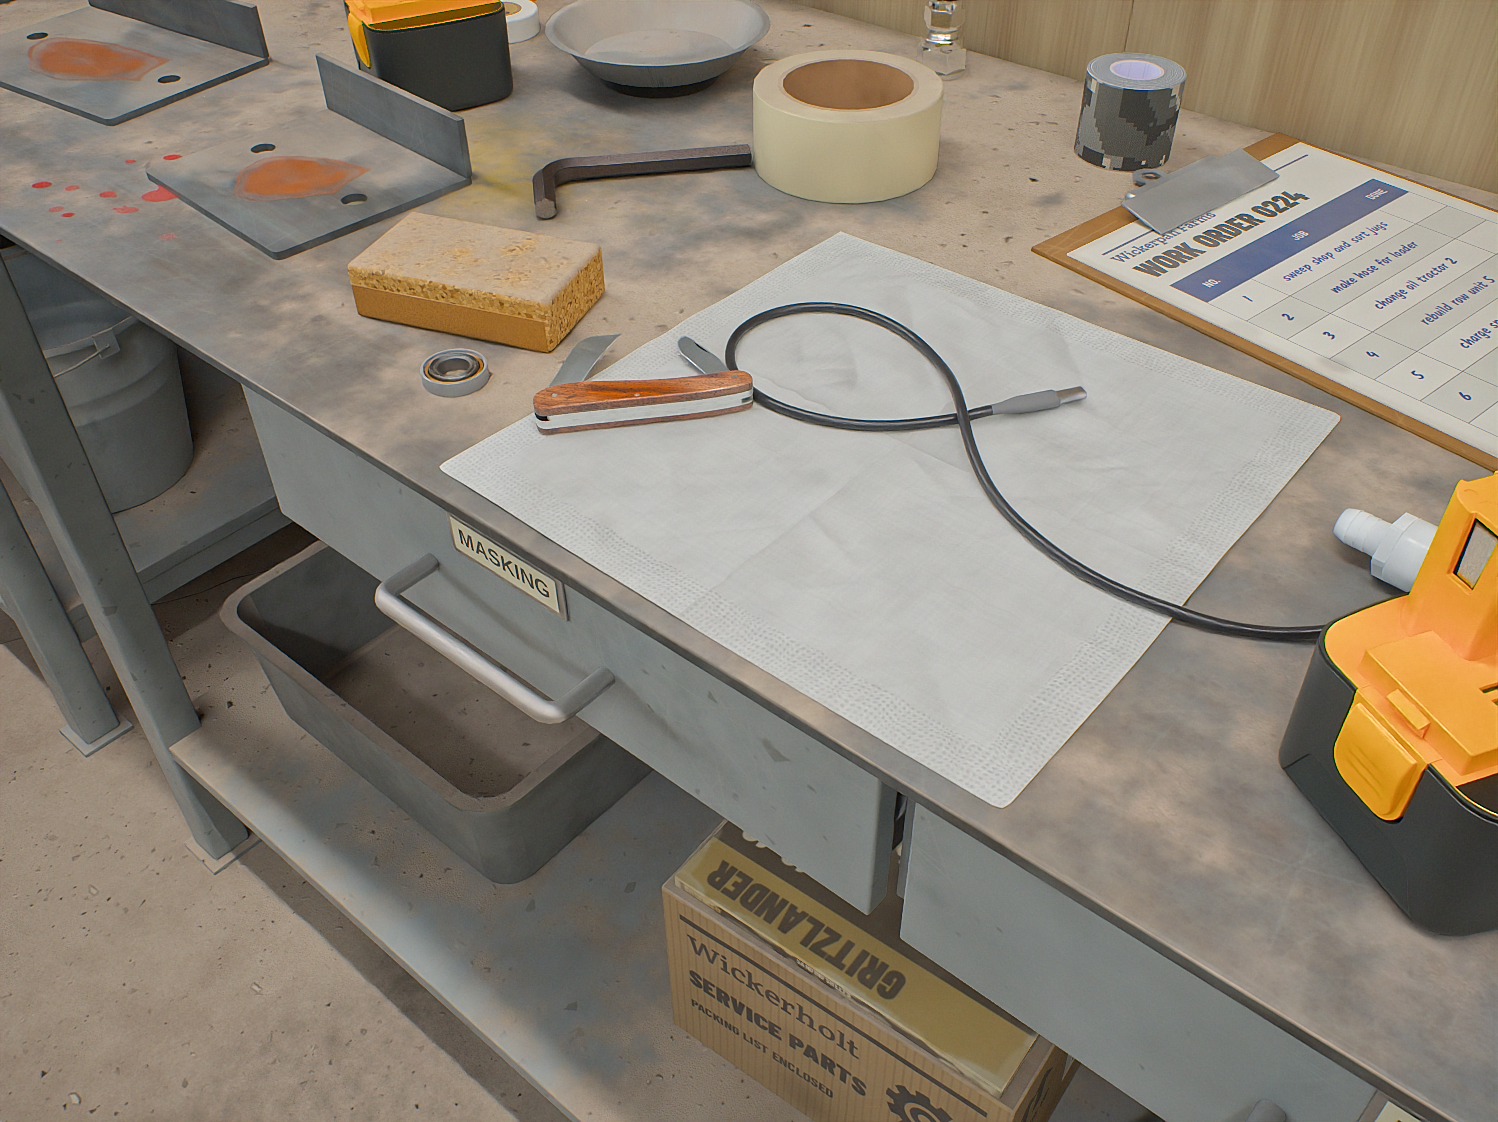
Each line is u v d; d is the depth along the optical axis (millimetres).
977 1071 865
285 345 634
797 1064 1021
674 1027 1120
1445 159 758
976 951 536
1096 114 760
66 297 1692
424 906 1213
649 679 600
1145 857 405
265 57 906
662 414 576
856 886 573
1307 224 711
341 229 716
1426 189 741
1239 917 389
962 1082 874
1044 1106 1006
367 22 808
